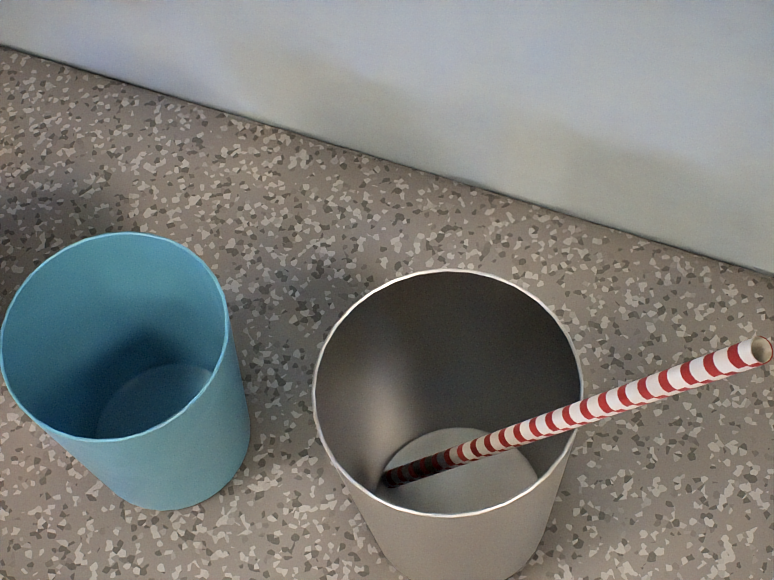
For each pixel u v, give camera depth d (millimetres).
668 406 481
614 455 475
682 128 450
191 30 511
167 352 492
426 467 439
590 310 500
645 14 408
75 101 556
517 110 477
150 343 486
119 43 539
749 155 449
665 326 495
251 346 502
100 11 524
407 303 408
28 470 486
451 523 371
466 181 531
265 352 501
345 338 400
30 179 540
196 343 482
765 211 472
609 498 468
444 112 495
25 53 569
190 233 525
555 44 437
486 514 368
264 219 525
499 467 474
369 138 530
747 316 494
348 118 524
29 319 433
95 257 439
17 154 546
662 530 462
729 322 494
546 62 447
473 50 457
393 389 445
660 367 488
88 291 450
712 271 503
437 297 409
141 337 481
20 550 473
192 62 531
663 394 326
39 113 554
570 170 497
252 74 522
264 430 487
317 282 512
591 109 460
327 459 481
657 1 401
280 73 514
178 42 522
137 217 529
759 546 457
